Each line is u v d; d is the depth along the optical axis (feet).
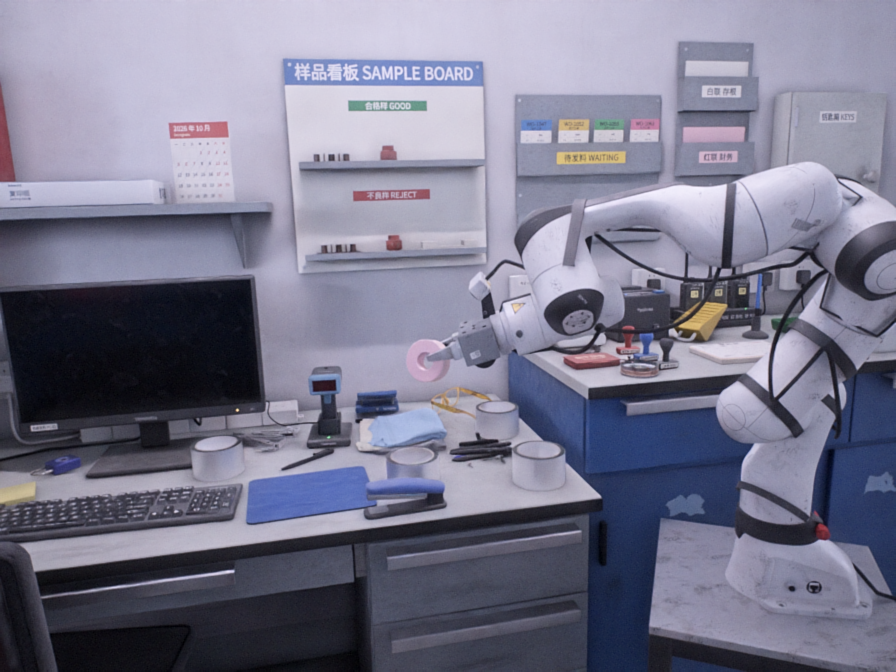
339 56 5.229
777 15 5.949
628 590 4.797
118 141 5.007
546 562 3.948
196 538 3.509
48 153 4.923
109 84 4.924
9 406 5.016
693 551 4.135
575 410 4.495
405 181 5.464
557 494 3.902
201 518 3.664
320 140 5.262
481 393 6.018
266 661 6.057
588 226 3.103
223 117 5.132
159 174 5.110
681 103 5.811
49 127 4.893
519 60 5.534
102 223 5.089
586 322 3.047
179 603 3.513
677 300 6.267
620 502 4.644
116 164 5.033
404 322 5.742
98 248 5.115
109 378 4.470
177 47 4.974
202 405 4.635
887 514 5.100
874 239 2.614
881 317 2.992
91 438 5.052
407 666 3.878
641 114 5.822
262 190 5.292
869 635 3.300
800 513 3.501
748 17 5.894
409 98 5.348
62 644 4.093
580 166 5.747
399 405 5.745
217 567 3.470
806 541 3.516
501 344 3.285
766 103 6.086
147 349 4.487
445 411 5.538
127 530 3.621
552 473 3.940
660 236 6.107
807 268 6.355
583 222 3.077
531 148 5.625
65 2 4.768
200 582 3.401
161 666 3.918
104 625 5.675
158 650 4.059
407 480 3.726
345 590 6.094
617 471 4.516
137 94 4.976
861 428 4.802
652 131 5.829
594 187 5.855
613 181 5.882
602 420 4.336
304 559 3.617
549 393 4.974
